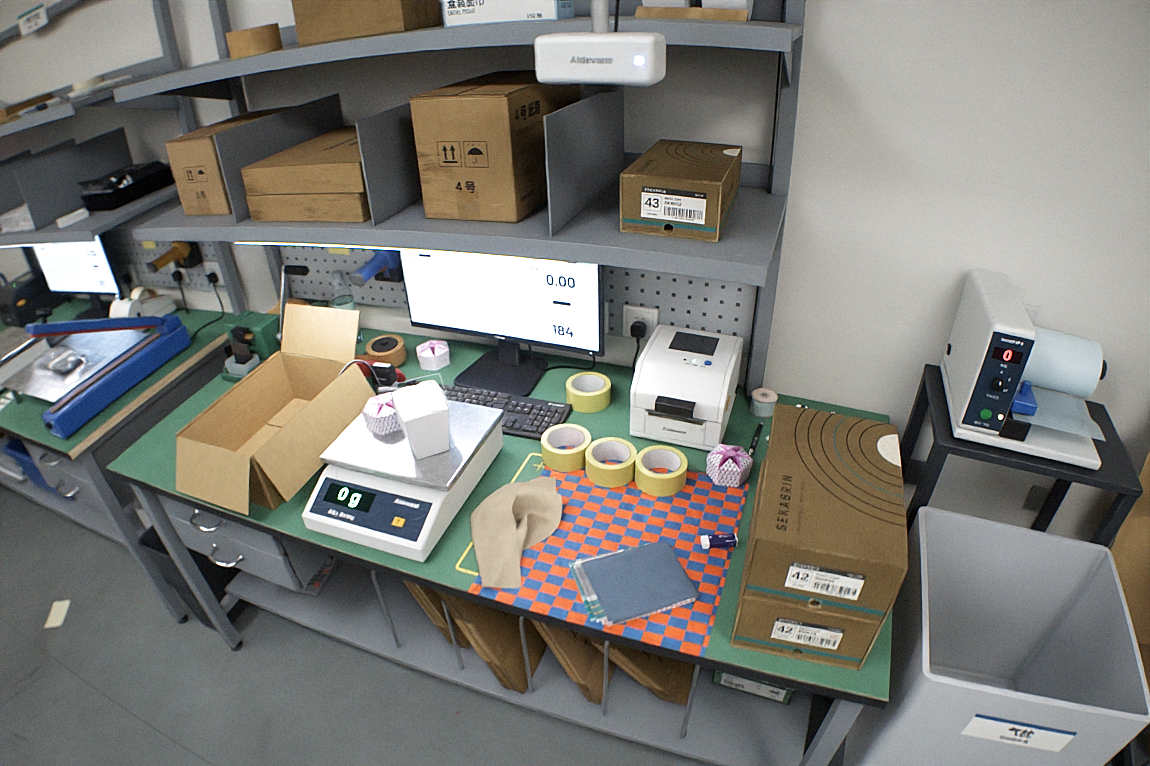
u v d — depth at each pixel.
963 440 1.148
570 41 0.677
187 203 1.362
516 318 1.540
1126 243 1.019
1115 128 0.905
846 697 0.937
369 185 1.109
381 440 1.289
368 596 1.892
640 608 1.061
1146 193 0.943
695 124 1.251
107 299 2.386
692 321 1.510
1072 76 0.889
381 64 1.392
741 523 1.221
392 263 1.651
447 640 1.745
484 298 1.540
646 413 1.380
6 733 1.676
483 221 1.128
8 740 1.657
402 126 1.150
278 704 1.822
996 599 1.279
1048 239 1.094
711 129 1.245
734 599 1.082
